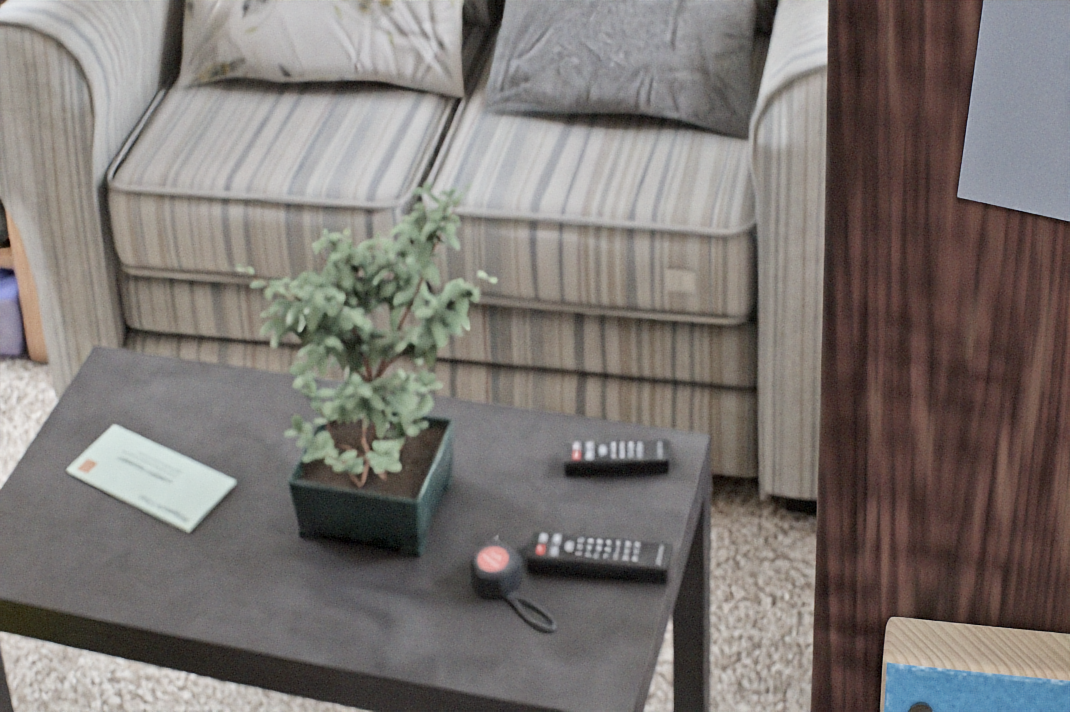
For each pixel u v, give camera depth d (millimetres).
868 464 430
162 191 3229
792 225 2983
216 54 3432
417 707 2387
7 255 3656
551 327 3203
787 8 3127
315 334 2440
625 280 3092
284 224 3194
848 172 401
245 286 3315
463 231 3127
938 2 380
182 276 3293
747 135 3216
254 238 3217
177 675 3043
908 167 397
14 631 2549
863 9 385
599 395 3229
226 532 2606
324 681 2414
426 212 2491
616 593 2470
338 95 3427
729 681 2962
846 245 408
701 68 3210
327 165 3237
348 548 2567
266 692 3005
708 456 2695
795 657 2991
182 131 3358
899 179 399
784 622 3051
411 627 2446
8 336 3723
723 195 3088
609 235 3072
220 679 2468
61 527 2633
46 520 2646
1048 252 398
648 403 3212
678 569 2536
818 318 3027
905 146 395
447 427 2629
